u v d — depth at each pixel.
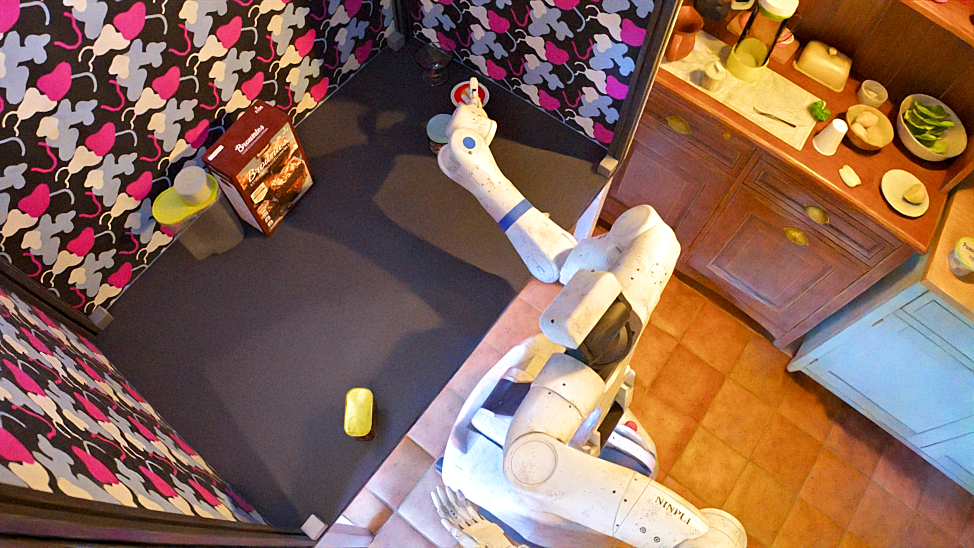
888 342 1.724
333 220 1.541
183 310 1.426
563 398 0.906
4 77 0.882
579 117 1.626
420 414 1.338
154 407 1.322
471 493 1.703
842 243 1.663
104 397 1.039
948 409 1.736
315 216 1.545
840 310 1.982
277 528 1.034
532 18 1.446
